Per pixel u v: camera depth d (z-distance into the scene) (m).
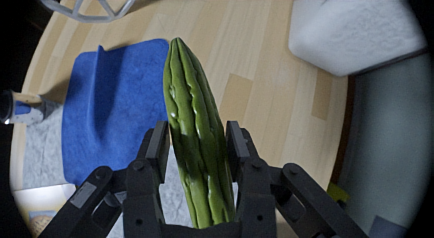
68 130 0.208
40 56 0.210
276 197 0.079
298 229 0.066
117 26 0.233
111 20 0.229
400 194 0.656
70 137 0.208
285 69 0.261
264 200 0.056
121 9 0.223
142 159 0.075
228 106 0.246
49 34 0.214
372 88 1.129
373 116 1.073
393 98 0.894
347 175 1.186
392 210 0.668
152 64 0.234
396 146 0.797
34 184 0.192
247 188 0.067
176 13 0.246
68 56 0.219
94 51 0.224
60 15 0.219
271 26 0.263
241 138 0.097
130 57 0.231
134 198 0.053
